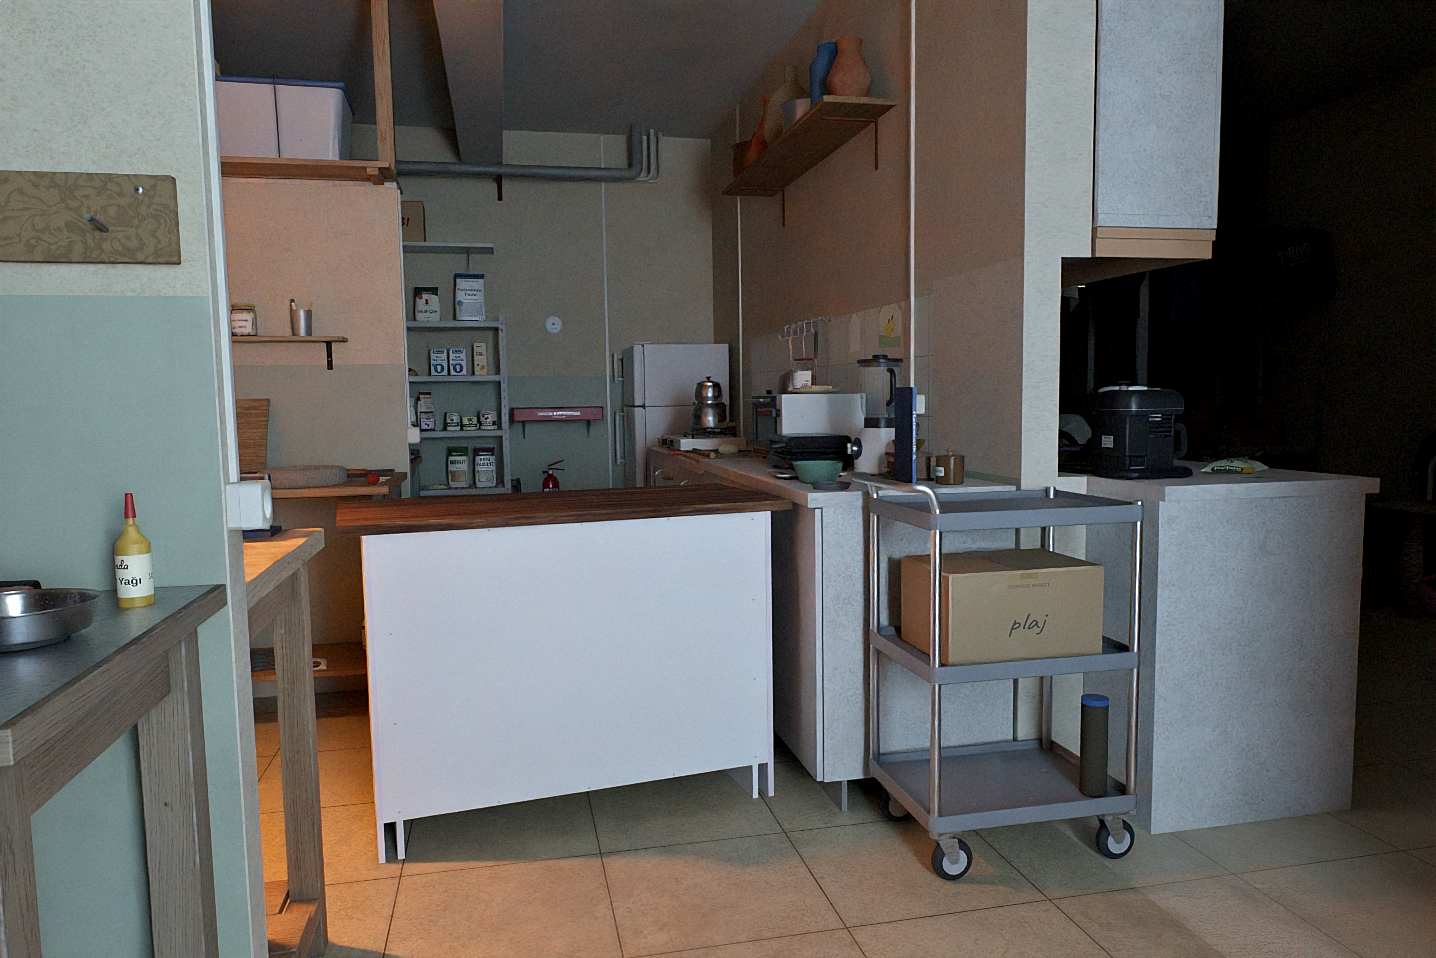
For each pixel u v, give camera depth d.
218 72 1.453
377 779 2.427
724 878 2.346
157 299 1.283
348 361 3.806
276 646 1.963
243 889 1.372
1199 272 5.566
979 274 2.907
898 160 3.459
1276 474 2.727
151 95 1.261
